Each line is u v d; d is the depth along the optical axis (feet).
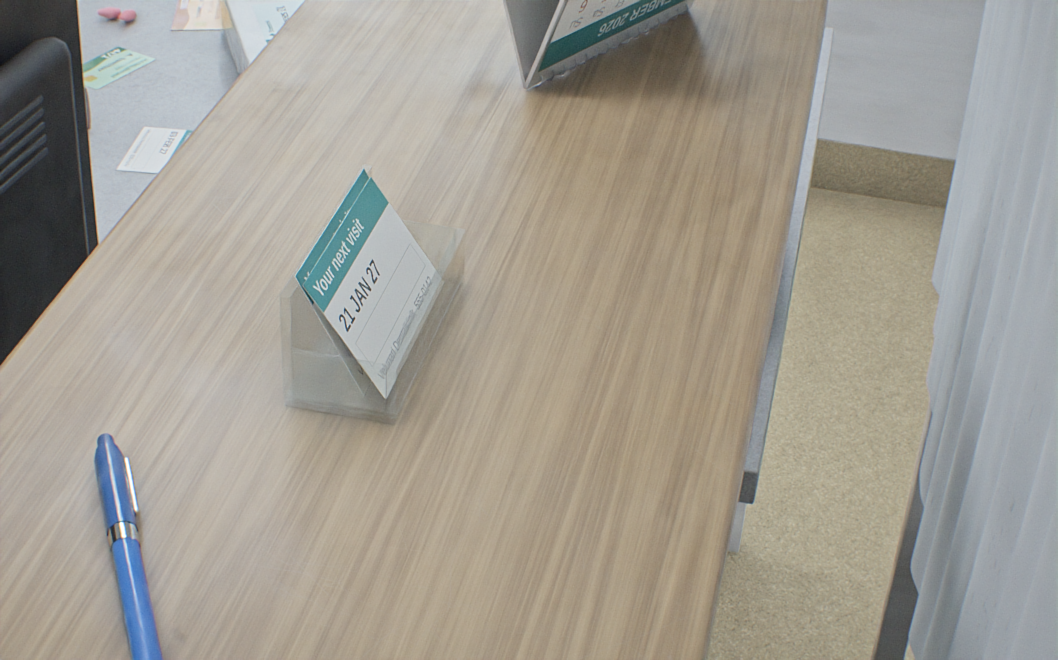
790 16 3.208
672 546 1.951
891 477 7.873
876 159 9.908
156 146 5.147
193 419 2.110
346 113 2.799
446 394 2.174
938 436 3.817
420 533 1.953
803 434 8.121
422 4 3.177
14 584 1.850
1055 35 2.722
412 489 2.017
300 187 2.592
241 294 2.345
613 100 2.875
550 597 1.874
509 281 2.397
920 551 3.664
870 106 9.748
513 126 2.782
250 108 2.803
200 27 5.870
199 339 2.252
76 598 1.838
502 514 1.987
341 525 1.959
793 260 4.748
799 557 7.394
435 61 2.973
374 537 1.944
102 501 1.935
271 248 2.445
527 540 1.951
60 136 2.693
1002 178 3.158
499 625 1.835
